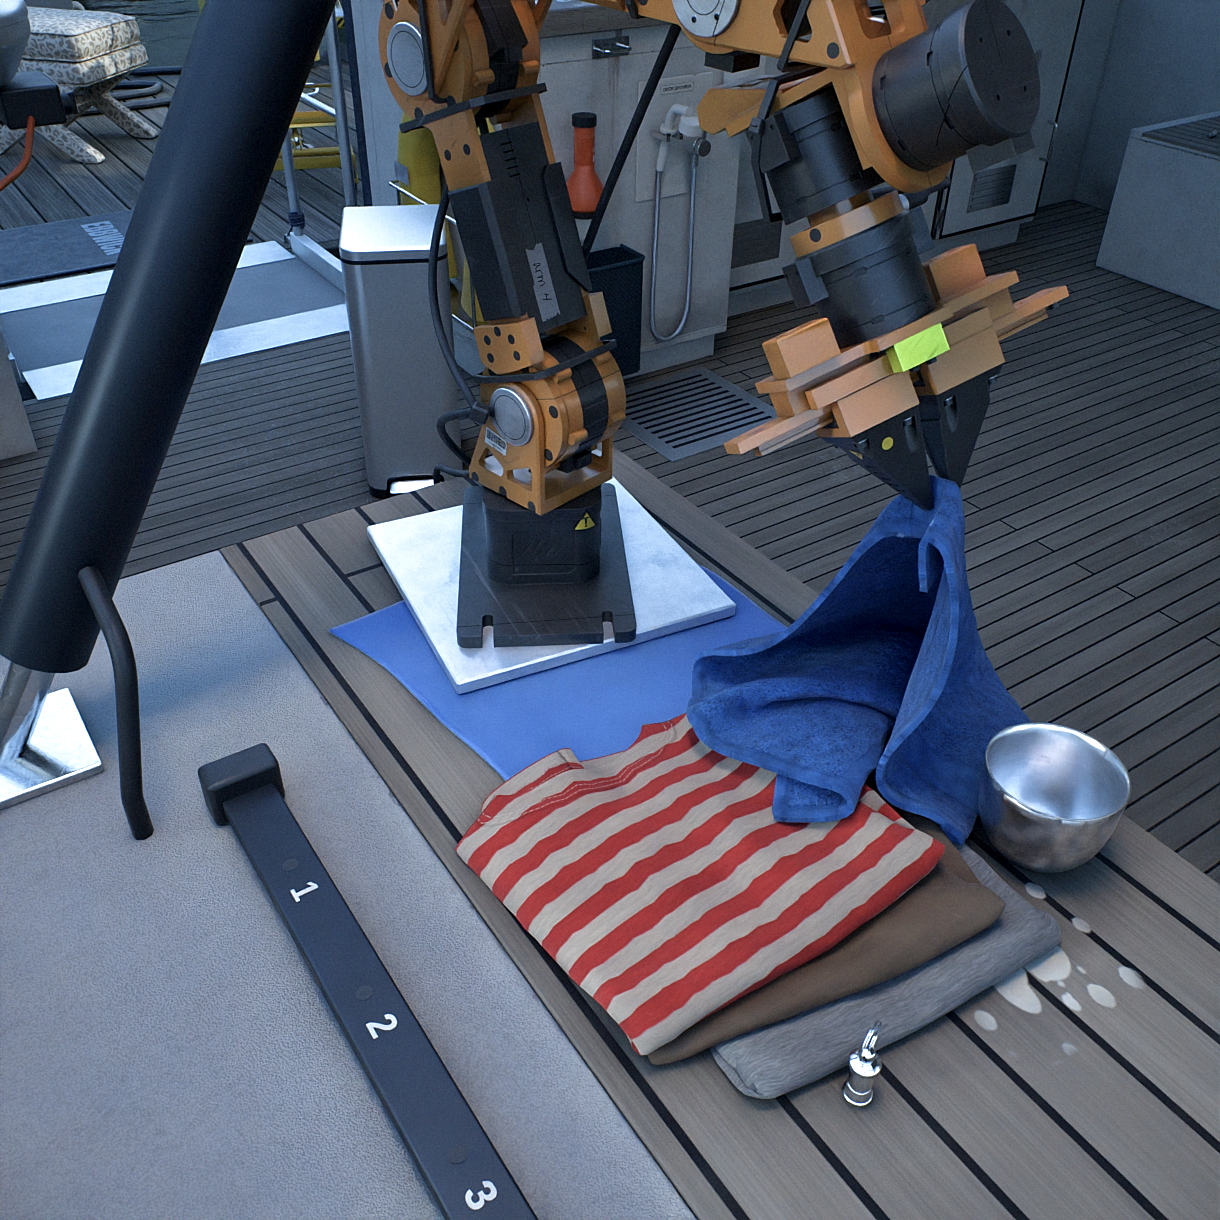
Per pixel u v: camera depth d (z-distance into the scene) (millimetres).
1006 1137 547
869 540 647
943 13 506
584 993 608
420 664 823
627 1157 537
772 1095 552
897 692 745
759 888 628
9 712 714
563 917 626
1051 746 697
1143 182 3764
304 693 800
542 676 815
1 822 700
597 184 2674
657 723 763
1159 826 1879
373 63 3105
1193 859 1823
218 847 686
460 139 720
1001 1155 540
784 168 572
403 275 2375
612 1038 587
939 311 582
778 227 3426
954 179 3749
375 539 933
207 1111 552
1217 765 1996
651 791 697
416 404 2546
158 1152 536
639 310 2912
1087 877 677
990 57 501
